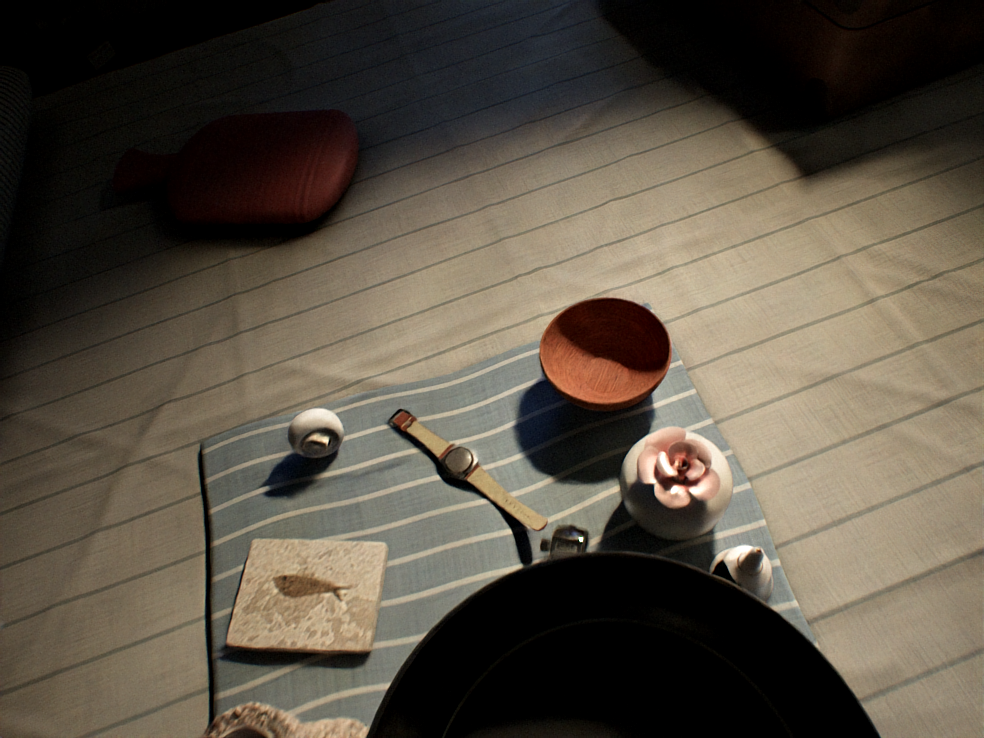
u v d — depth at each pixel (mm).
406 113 960
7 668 605
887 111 831
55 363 799
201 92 1064
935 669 505
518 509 606
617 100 911
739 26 903
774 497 593
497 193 849
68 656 603
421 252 811
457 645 511
